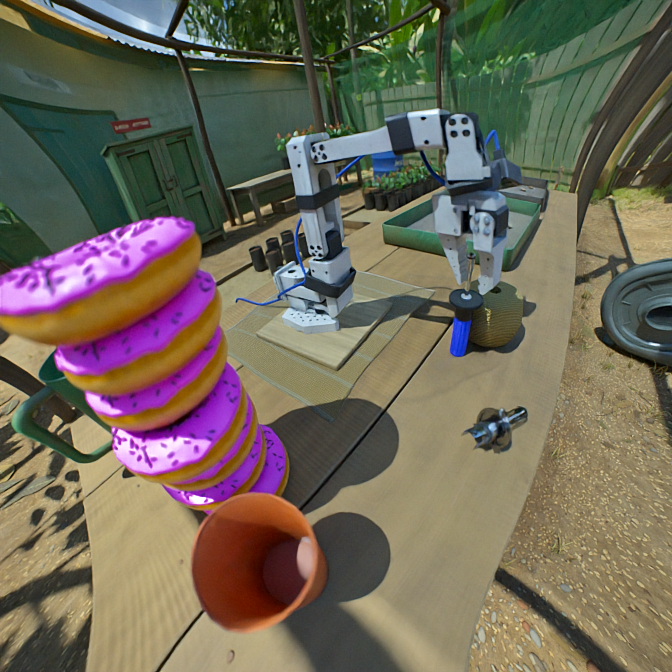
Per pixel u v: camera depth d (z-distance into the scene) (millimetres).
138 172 2227
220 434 158
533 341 351
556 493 748
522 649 520
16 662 654
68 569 763
